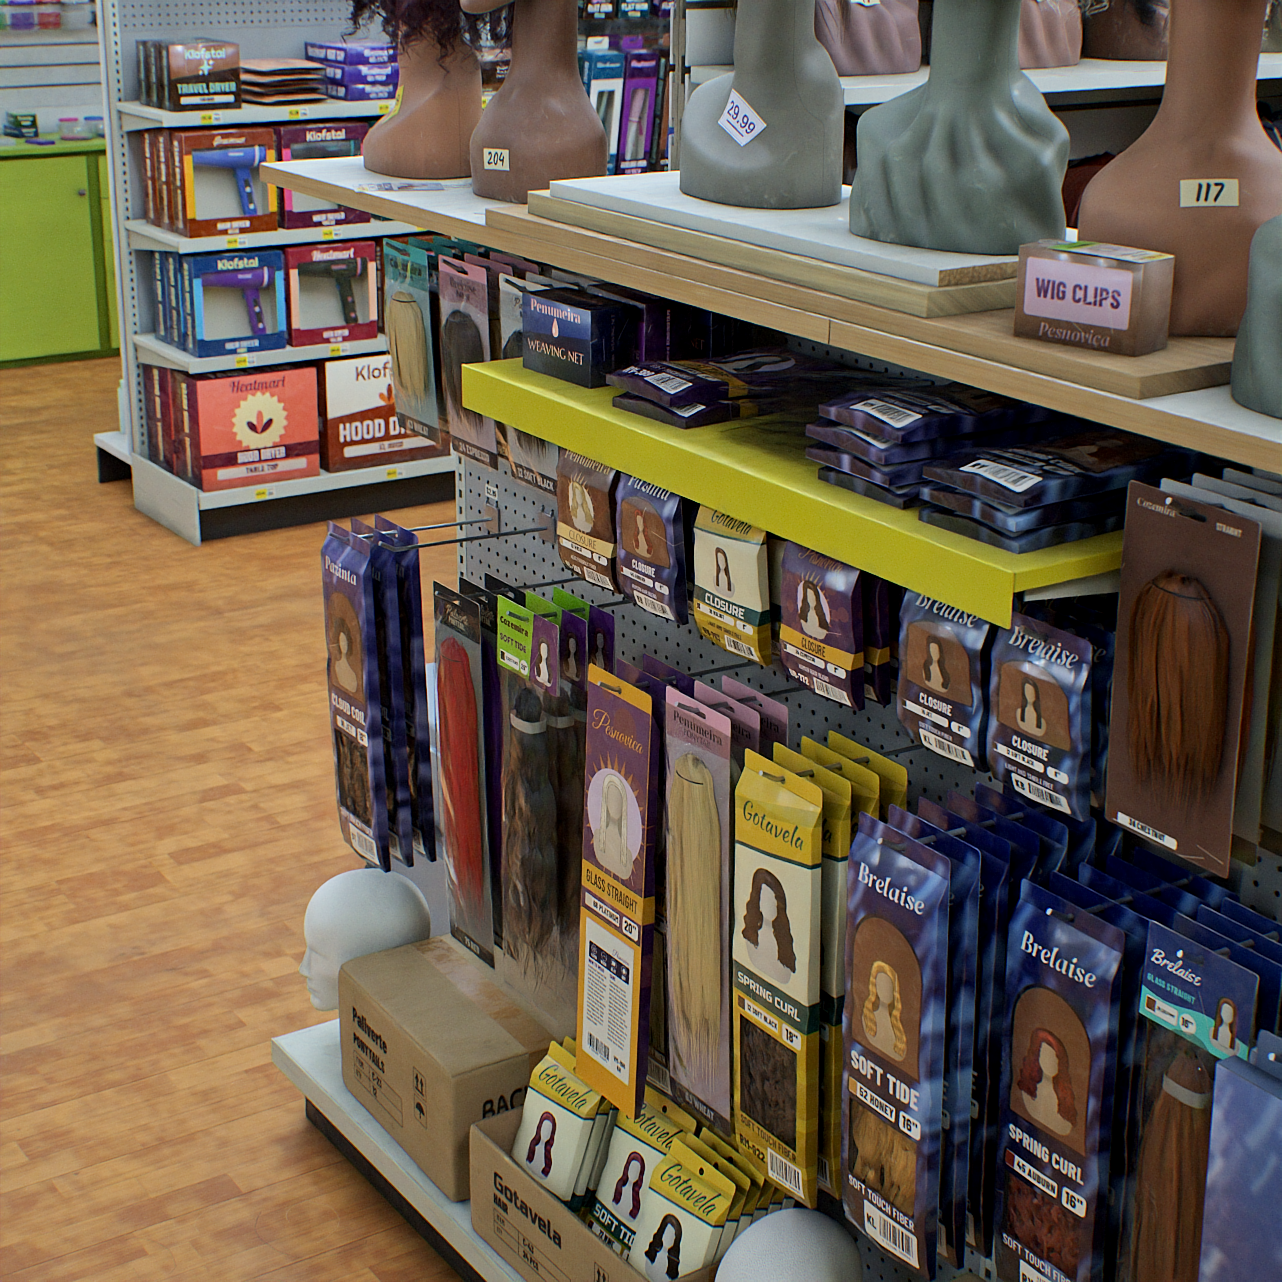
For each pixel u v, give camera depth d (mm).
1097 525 1846
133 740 4817
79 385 8029
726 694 2444
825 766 2277
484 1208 2816
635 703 2460
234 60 5927
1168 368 1689
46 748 4768
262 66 6045
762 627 2266
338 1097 3161
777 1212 2440
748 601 2270
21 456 7074
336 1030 3341
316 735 4857
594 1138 2755
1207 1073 1883
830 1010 2304
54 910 4038
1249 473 1957
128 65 6098
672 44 2671
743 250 2066
